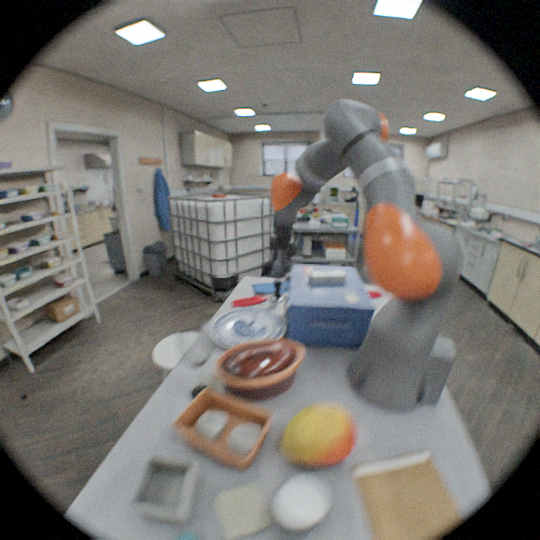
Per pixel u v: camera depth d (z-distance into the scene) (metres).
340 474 0.421
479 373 1.683
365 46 1.869
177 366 0.724
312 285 0.892
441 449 0.438
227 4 1.333
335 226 2.842
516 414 1.237
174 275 3.786
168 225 4.079
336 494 0.383
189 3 1.275
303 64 2.393
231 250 2.855
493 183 3.285
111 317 2.574
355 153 0.579
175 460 0.396
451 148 4.621
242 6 1.368
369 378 0.590
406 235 0.458
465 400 1.459
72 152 5.207
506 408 1.309
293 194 0.944
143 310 2.745
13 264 1.768
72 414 1.359
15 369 1.639
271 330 0.895
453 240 0.465
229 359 0.620
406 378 0.540
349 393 0.625
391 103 3.467
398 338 0.536
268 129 6.140
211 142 4.953
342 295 0.813
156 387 1.682
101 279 3.618
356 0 1.220
